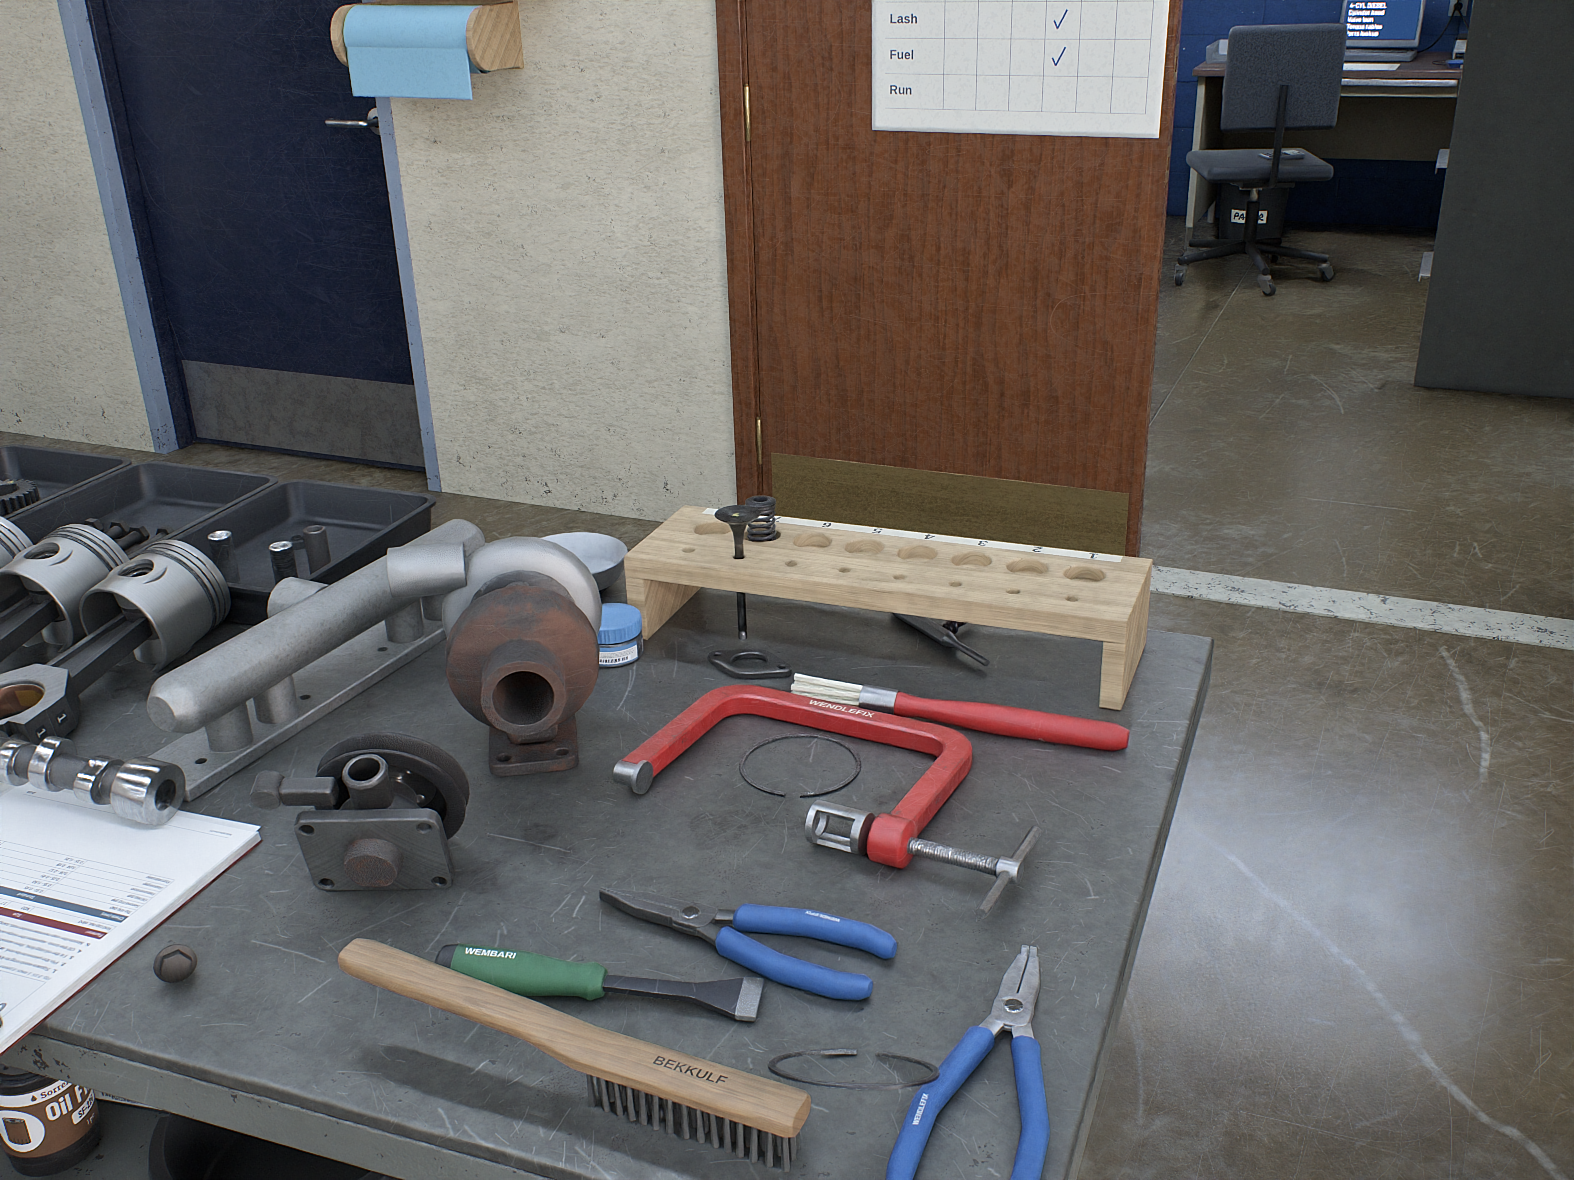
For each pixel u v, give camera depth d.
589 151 3.564
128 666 1.347
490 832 1.090
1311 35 5.505
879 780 1.141
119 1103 1.698
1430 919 2.329
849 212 3.375
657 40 3.391
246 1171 1.601
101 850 1.069
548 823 1.099
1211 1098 1.997
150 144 4.179
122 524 1.603
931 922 0.982
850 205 3.368
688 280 3.596
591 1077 0.832
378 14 3.453
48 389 4.571
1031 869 1.032
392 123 3.737
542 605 1.111
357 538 1.599
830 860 1.048
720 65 3.340
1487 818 2.575
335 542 1.590
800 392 3.598
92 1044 0.908
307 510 1.649
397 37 3.431
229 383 4.410
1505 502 3.868
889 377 3.494
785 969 0.920
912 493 3.587
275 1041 0.896
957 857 1.014
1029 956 0.930
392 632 1.345
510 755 1.170
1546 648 3.134
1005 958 0.947
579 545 1.508
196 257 4.274
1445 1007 2.148
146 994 0.938
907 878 1.026
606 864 1.050
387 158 3.783
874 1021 0.897
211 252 4.246
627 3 3.385
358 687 1.284
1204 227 7.070
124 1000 0.934
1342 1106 1.979
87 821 1.104
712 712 1.208
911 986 0.925
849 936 0.952
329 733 1.228
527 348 3.849
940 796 1.090
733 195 3.448
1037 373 3.353
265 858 1.068
